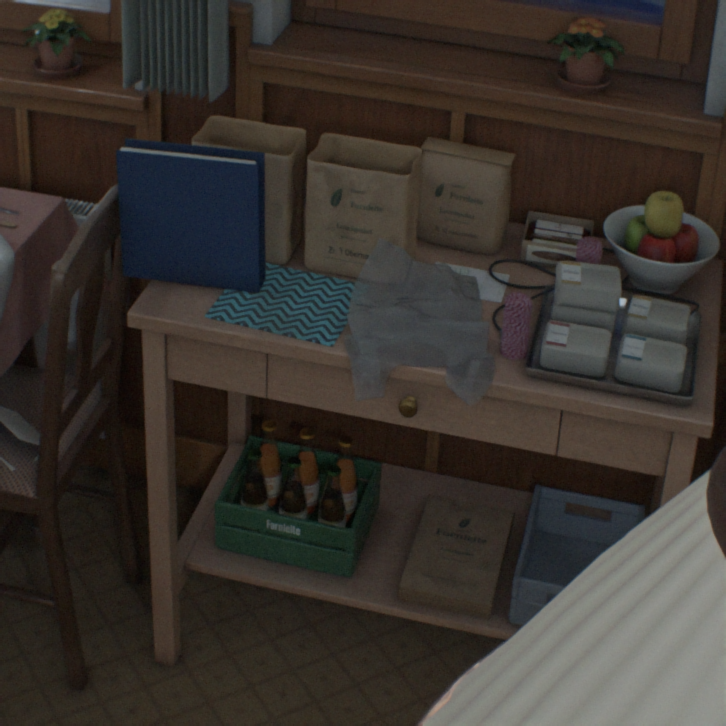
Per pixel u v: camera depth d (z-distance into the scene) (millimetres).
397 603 2927
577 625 541
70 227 3086
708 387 2521
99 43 3228
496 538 3053
